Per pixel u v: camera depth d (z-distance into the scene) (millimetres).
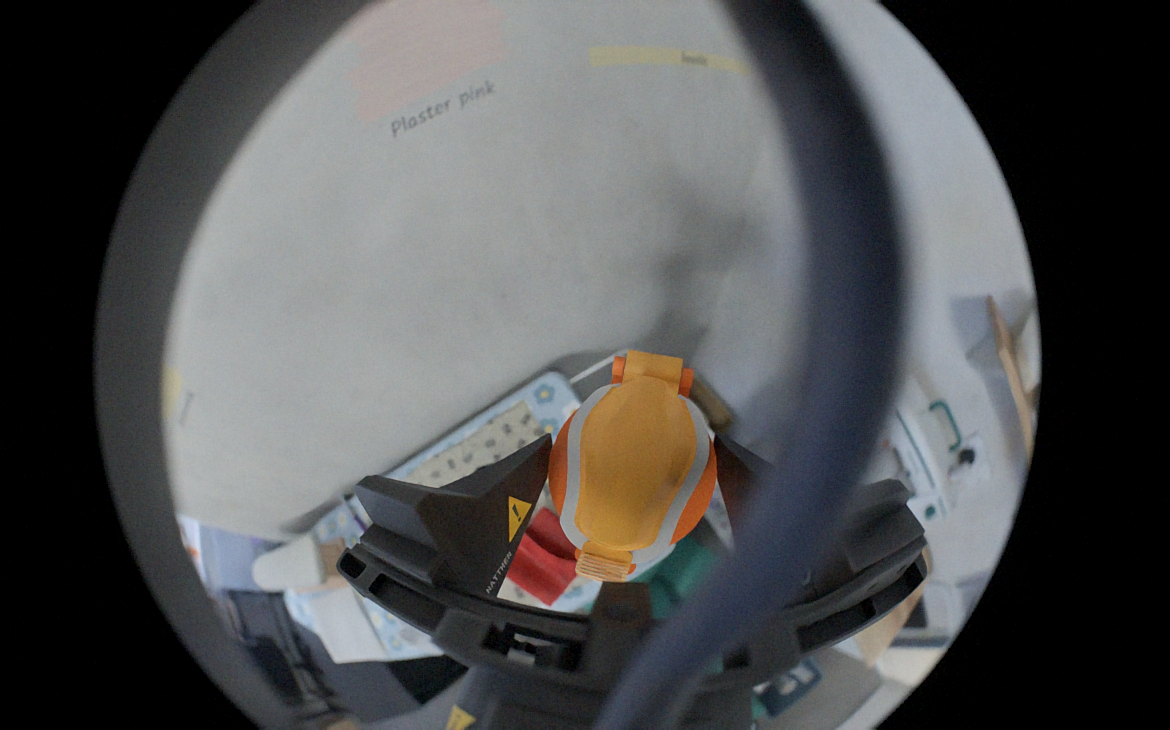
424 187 205
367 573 50
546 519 349
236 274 120
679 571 897
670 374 116
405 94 127
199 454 141
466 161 208
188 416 113
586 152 261
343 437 362
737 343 821
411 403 409
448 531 60
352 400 328
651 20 131
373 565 54
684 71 201
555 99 194
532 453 104
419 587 50
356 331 266
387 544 55
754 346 747
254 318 161
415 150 173
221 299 117
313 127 97
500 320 395
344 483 445
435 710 550
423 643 254
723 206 463
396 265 246
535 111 197
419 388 397
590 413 120
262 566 242
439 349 367
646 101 229
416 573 50
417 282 276
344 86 88
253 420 217
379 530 60
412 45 91
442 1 65
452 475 418
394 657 244
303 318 208
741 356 833
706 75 210
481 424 456
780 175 364
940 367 166
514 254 324
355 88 96
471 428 456
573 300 450
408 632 255
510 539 87
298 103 71
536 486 107
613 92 207
